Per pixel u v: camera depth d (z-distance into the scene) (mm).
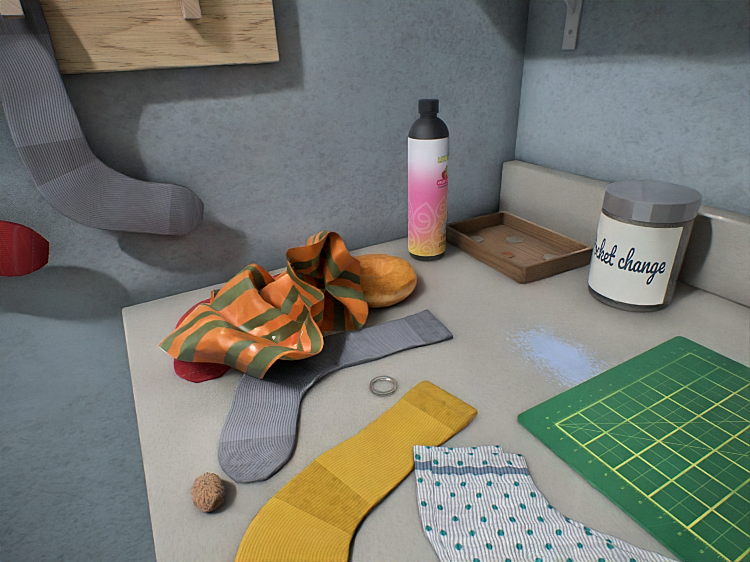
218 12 495
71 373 577
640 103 591
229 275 629
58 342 556
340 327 510
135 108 505
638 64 582
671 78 553
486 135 752
